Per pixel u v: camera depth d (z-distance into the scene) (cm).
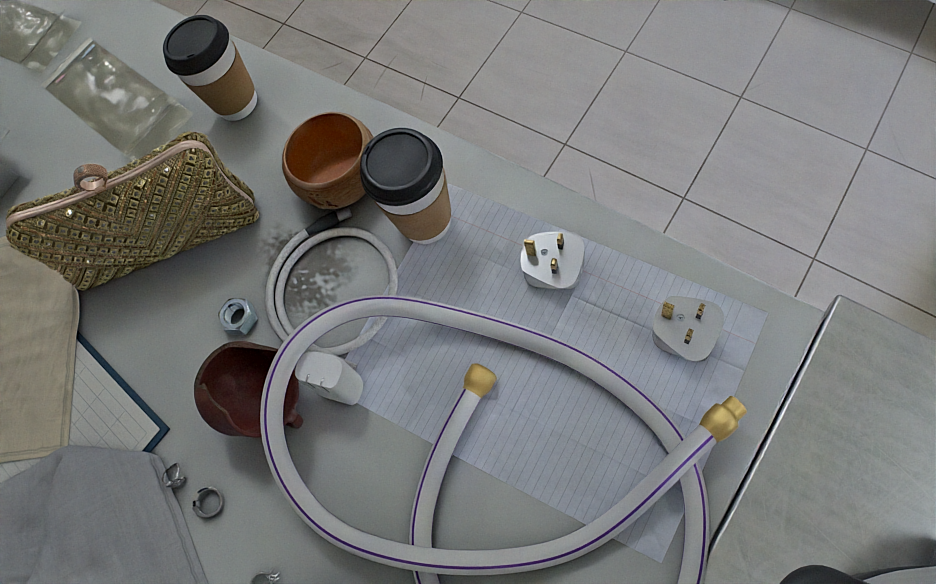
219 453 62.0
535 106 178.0
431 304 60.5
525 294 62.5
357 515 57.9
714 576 51.4
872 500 51.2
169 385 65.4
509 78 182.7
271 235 69.6
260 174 72.6
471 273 64.2
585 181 167.6
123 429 64.1
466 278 64.1
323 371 57.3
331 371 57.2
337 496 58.8
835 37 170.4
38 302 71.7
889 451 52.3
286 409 60.2
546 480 56.3
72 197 61.4
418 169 56.8
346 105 74.0
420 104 184.6
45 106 82.8
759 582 50.6
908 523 50.2
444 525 56.4
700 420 55.8
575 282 60.6
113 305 70.0
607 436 56.7
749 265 152.8
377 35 196.4
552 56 183.0
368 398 61.5
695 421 55.9
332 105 74.3
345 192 64.9
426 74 188.0
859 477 52.0
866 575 44.6
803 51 170.5
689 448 51.8
